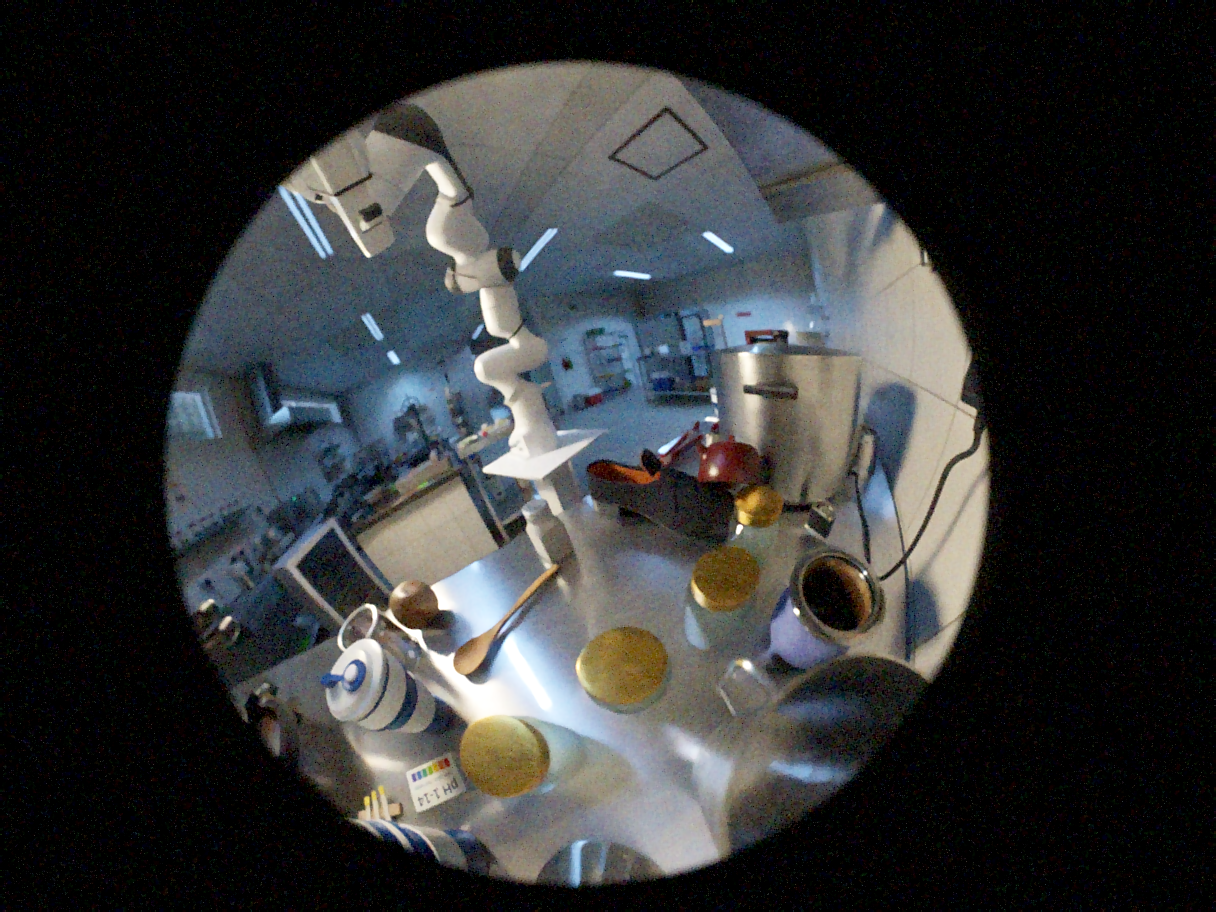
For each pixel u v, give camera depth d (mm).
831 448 195
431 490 1345
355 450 4306
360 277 1123
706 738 88
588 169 835
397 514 1255
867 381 328
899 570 85
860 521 176
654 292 5391
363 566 1060
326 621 689
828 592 116
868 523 163
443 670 203
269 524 927
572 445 796
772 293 2873
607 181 1010
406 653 203
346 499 2313
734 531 277
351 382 3691
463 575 379
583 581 314
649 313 6004
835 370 150
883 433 226
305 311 917
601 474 469
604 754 101
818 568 118
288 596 905
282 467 1434
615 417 4092
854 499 210
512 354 661
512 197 1057
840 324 637
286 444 1588
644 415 3763
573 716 144
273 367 1095
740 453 240
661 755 88
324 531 824
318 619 691
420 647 236
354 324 1824
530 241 1985
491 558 408
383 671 101
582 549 374
